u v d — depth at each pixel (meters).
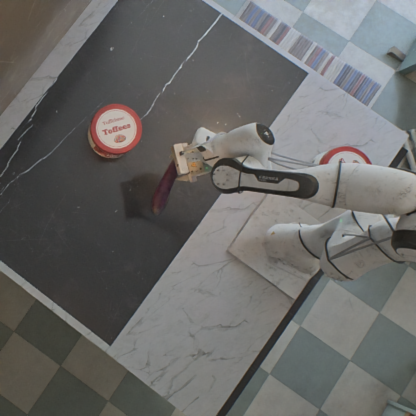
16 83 1.507
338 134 1.595
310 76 1.621
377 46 2.365
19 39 1.223
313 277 1.541
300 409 2.157
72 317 1.529
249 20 2.378
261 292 1.533
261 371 2.178
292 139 1.595
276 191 1.027
